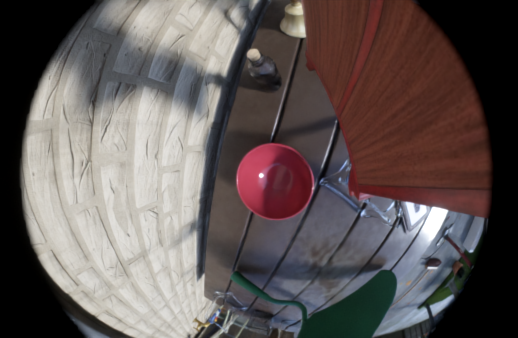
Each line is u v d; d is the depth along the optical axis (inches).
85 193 3.70
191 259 17.16
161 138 8.36
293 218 10.24
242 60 12.77
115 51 2.64
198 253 18.73
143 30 3.15
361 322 4.93
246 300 14.58
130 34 2.68
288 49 7.82
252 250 12.13
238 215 11.81
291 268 11.18
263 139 9.88
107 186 5.21
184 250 15.01
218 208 12.39
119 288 5.51
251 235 11.79
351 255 9.10
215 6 5.50
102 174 4.76
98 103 3.35
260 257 12.01
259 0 8.29
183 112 9.18
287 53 7.93
